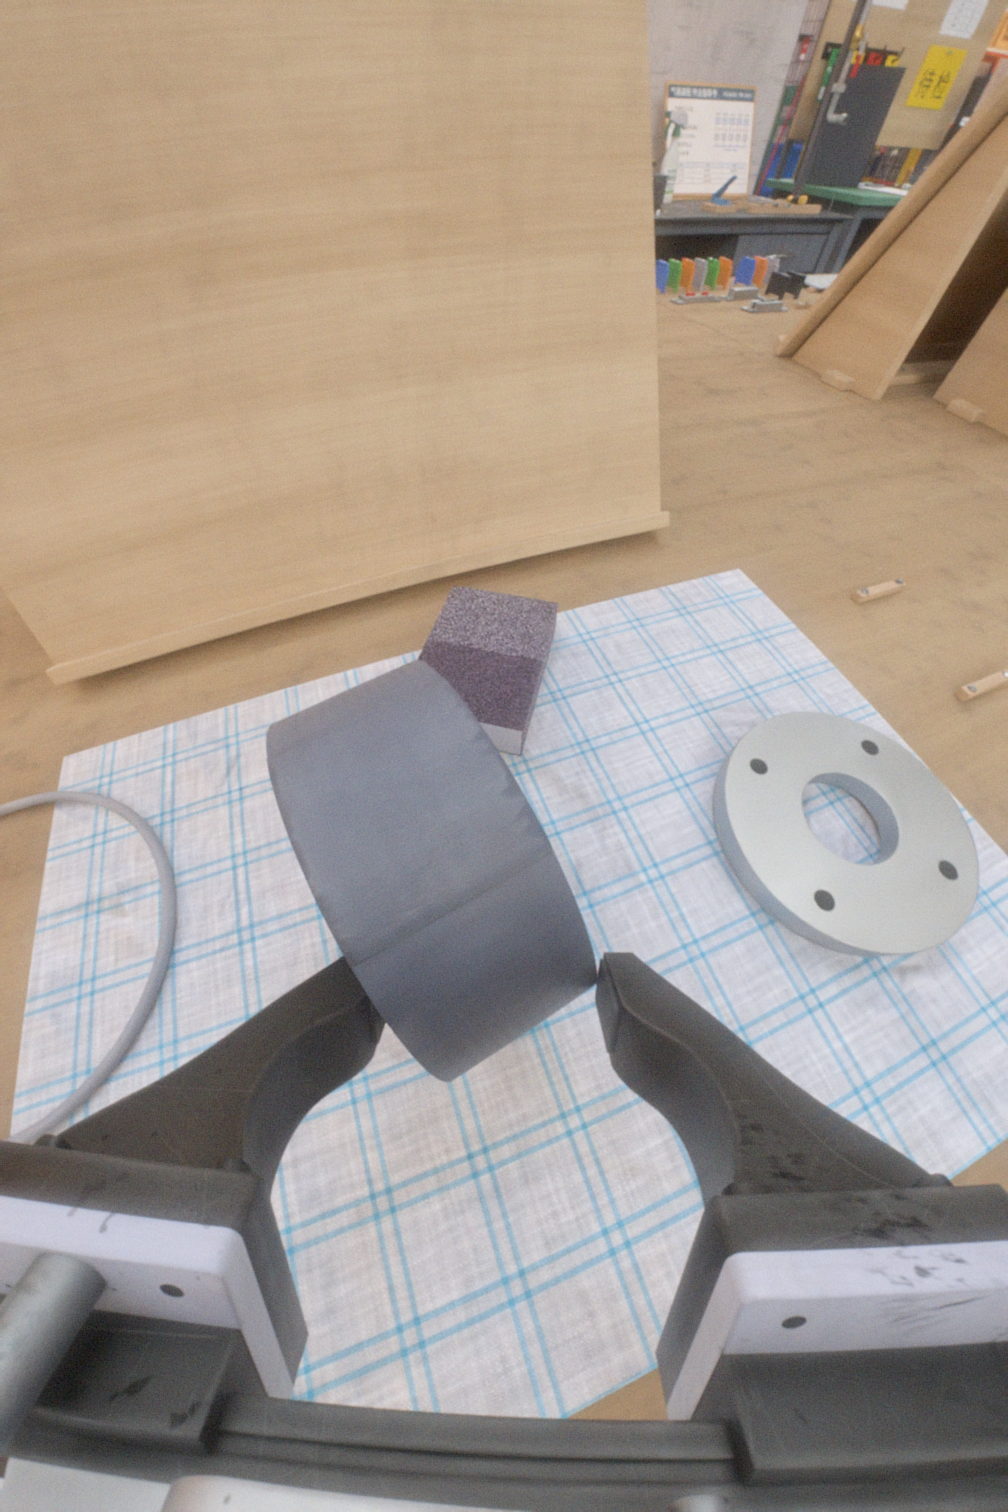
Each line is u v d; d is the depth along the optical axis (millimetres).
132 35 156
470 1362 125
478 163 208
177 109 170
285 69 173
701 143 1494
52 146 164
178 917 198
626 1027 96
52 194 171
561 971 100
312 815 89
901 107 1599
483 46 186
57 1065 167
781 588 313
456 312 238
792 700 258
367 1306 132
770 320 676
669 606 300
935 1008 173
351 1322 130
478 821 91
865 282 460
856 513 367
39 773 241
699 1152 80
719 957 187
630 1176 149
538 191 220
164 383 216
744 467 406
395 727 100
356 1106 162
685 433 443
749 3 1299
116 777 237
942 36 1444
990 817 219
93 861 212
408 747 97
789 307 724
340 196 200
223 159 182
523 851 91
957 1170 145
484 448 278
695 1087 82
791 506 371
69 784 235
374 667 274
